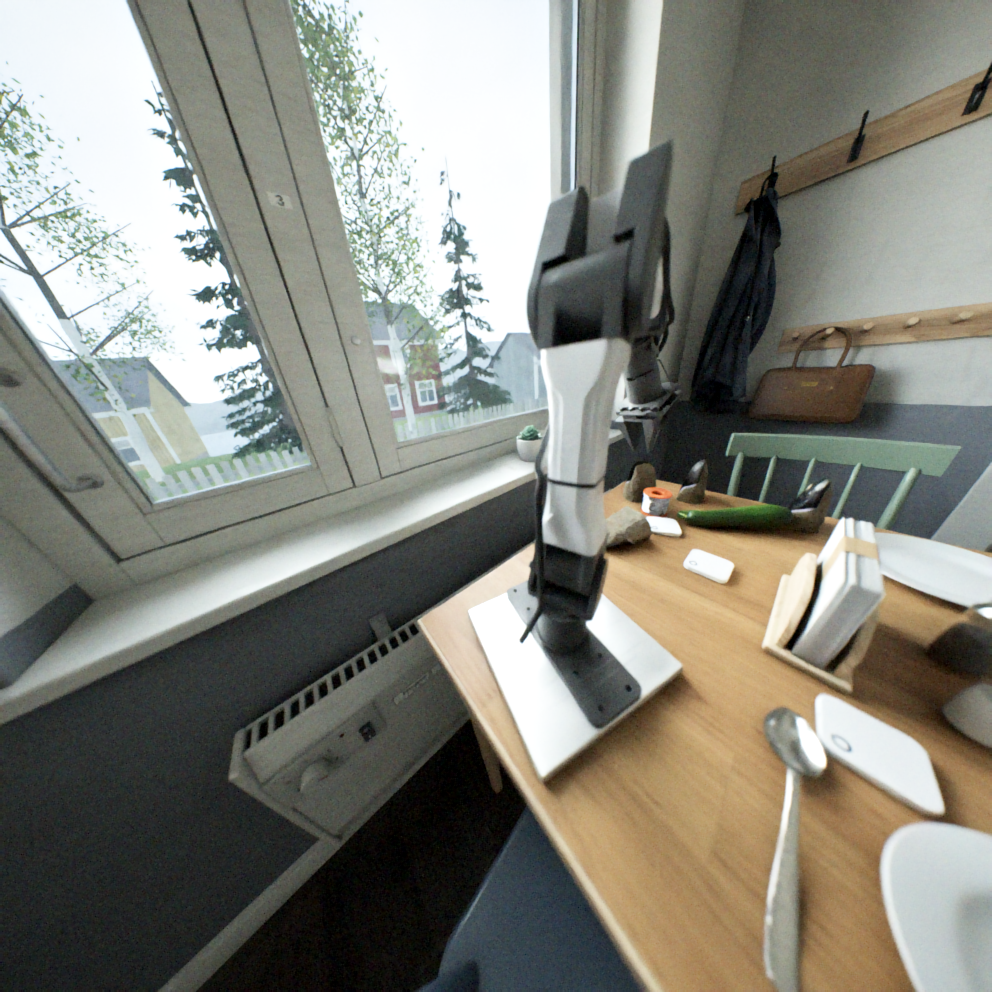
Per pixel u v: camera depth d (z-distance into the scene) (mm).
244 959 487
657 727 241
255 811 454
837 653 260
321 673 467
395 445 599
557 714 249
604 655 288
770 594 359
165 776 351
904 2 594
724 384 1074
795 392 908
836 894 152
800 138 778
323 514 531
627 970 257
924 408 774
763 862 166
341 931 508
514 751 237
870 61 652
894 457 584
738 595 365
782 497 1117
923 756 194
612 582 417
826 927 143
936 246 675
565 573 266
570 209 187
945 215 651
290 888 544
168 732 340
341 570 441
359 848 609
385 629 515
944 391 739
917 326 730
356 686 431
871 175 711
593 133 700
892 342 772
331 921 520
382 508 549
